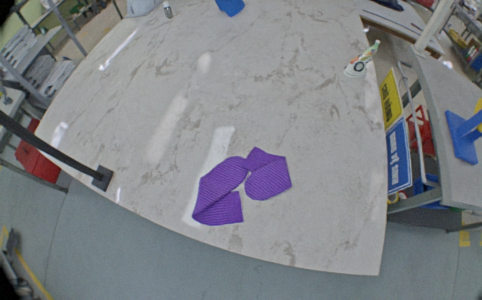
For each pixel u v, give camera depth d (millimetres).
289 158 420
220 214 365
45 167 985
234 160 416
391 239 926
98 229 977
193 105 489
